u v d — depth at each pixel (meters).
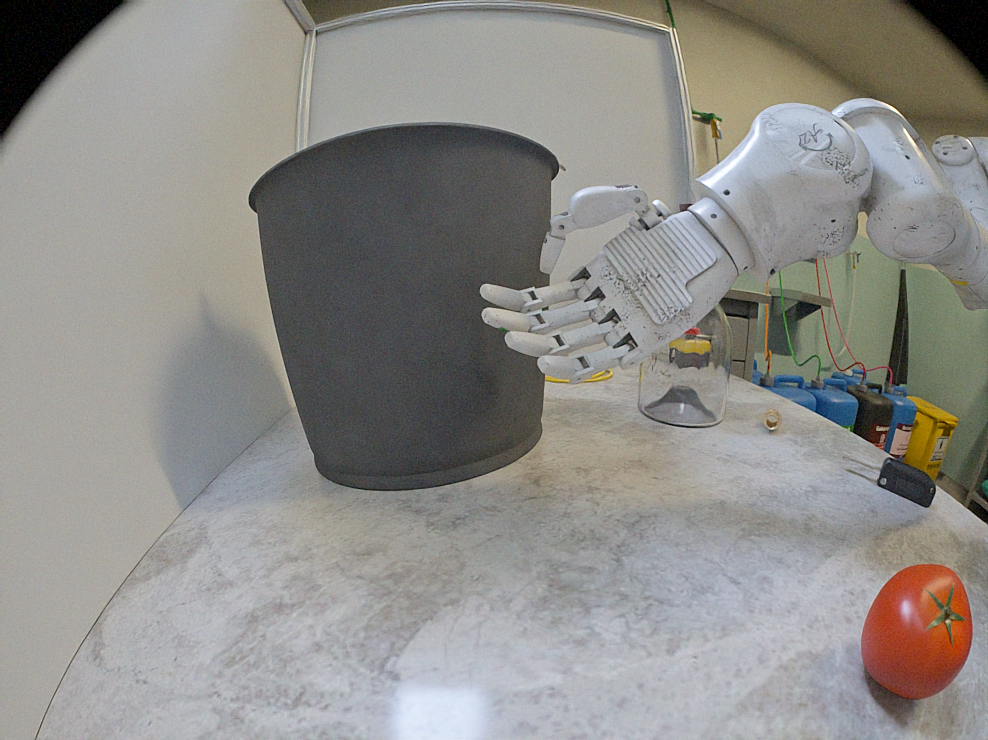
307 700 0.138
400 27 0.357
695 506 0.264
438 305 0.238
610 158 0.570
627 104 0.506
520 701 0.143
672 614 0.179
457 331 0.252
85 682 0.106
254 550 0.236
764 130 0.120
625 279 0.214
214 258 0.316
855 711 0.105
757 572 0.197
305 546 0.241
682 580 0.199
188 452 0.303
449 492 0.300
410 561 0.227
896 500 0.244
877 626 0.108
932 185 0.071
